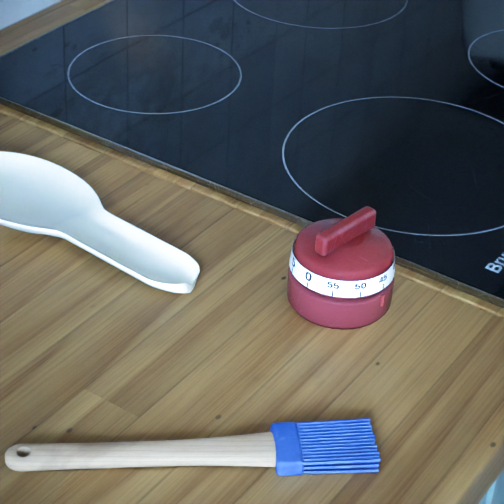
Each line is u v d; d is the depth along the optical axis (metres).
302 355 0.790
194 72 1.089
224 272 0.859
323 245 0.790
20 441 0.715
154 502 0.681
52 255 0.867
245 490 0.691
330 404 0.753
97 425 0.729
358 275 0.790
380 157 0.983
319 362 0.785
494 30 1.192
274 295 0.840
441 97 1.072
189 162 0.965
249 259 0.873
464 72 1.113
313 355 0.790
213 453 0.701
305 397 0.757
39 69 1.083
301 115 1.034
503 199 0.941
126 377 0.765
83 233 0.872
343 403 0.754
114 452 0.698
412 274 0.866
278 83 1.079
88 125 1.005
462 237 0.896
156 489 0.689
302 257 0.802
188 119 1.020
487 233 0.902
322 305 0.803
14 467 0.690
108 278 0.848
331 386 0.767
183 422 0.735
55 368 0.769
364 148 0.994
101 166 0.966
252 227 0.906
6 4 1.151
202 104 1.042
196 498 0.685
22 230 0.864
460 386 0.771
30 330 0.798
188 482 0.695
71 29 1.152
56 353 0.781
